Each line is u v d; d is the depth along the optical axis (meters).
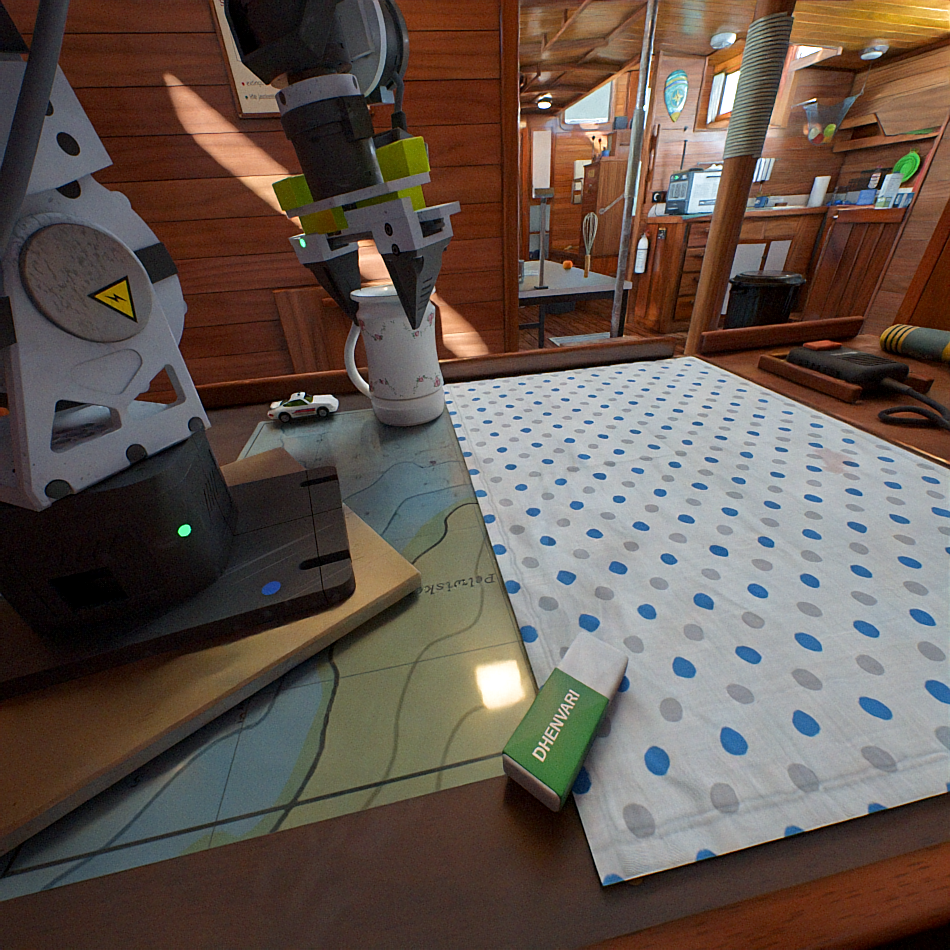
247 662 0.183
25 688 0.175
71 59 0.929
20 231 0.140
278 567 0.219
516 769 0.141
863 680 0.173
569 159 5.530
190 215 1.102
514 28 1.021
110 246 0.161
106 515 0.174
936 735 0.154
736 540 0.247
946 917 0.118
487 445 0.367
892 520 0.255
